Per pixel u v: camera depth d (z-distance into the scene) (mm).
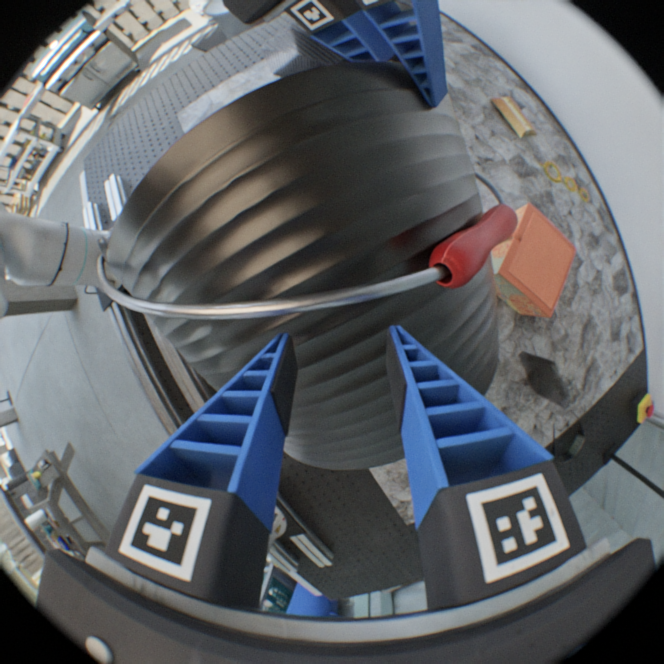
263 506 54
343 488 540
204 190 89
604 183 373
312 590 603
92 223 497
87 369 1610
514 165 429
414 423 61
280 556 540
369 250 108
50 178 1511
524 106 399
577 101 281
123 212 93
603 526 712
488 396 488
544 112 391
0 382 2040
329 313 117
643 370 426
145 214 94
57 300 1340
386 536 547
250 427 58
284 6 63
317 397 141
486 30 324
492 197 446
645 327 408
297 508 558
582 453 474
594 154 349
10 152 990
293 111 79
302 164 89
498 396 486
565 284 445
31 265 242
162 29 1212
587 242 424
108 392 1601
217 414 68
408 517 534
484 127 425
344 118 85
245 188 90
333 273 109
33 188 1419
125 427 1616
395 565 558
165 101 484
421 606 1072
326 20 65
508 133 419
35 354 1728
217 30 1186
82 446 1744
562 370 464
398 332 94
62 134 1386
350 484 537
